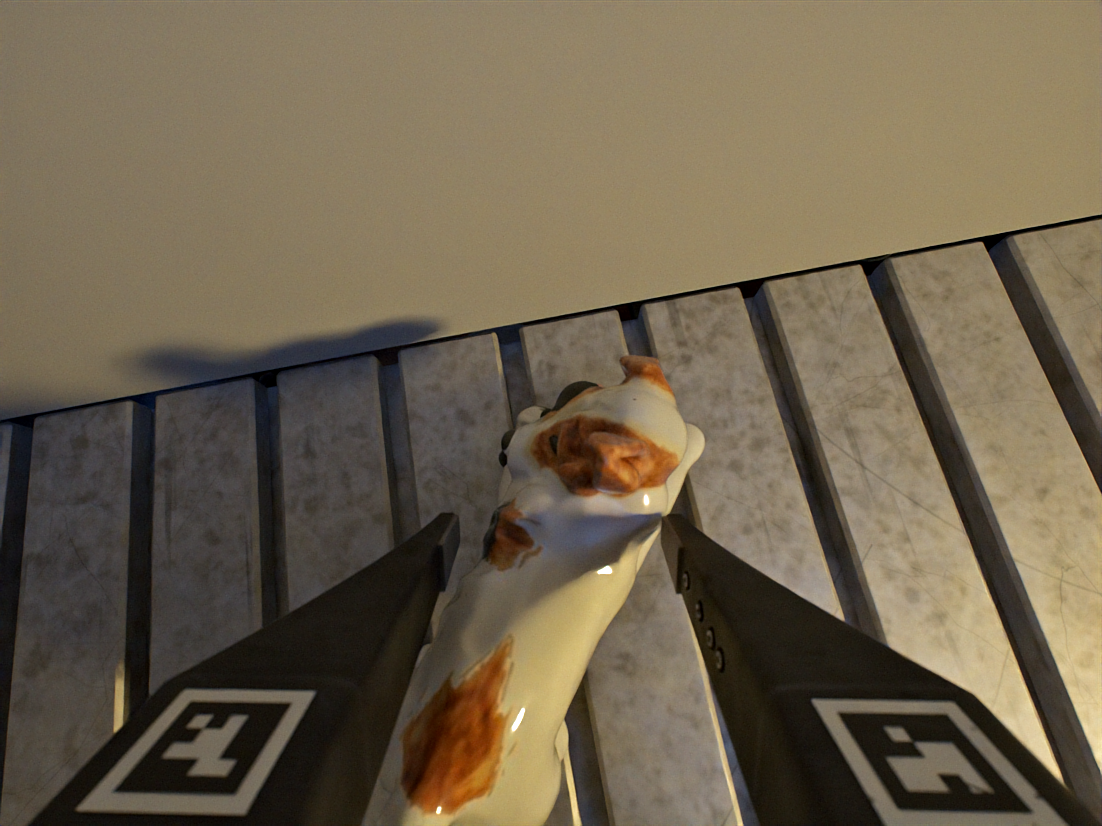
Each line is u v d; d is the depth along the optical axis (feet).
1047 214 0.639
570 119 0.390
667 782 0.526
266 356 0.632
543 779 0.379
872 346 0.634
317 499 0.620
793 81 0.392
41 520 0.630
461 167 0.414
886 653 0.259
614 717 0.543
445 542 0.409
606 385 0.639
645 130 0.411
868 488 0.591
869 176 0.512
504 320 0.650
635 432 0.424
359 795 0.242
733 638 0.282
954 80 0.418
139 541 0.639
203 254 0.454
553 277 0.581
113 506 0.630
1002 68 0.415
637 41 0.342
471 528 0.602
